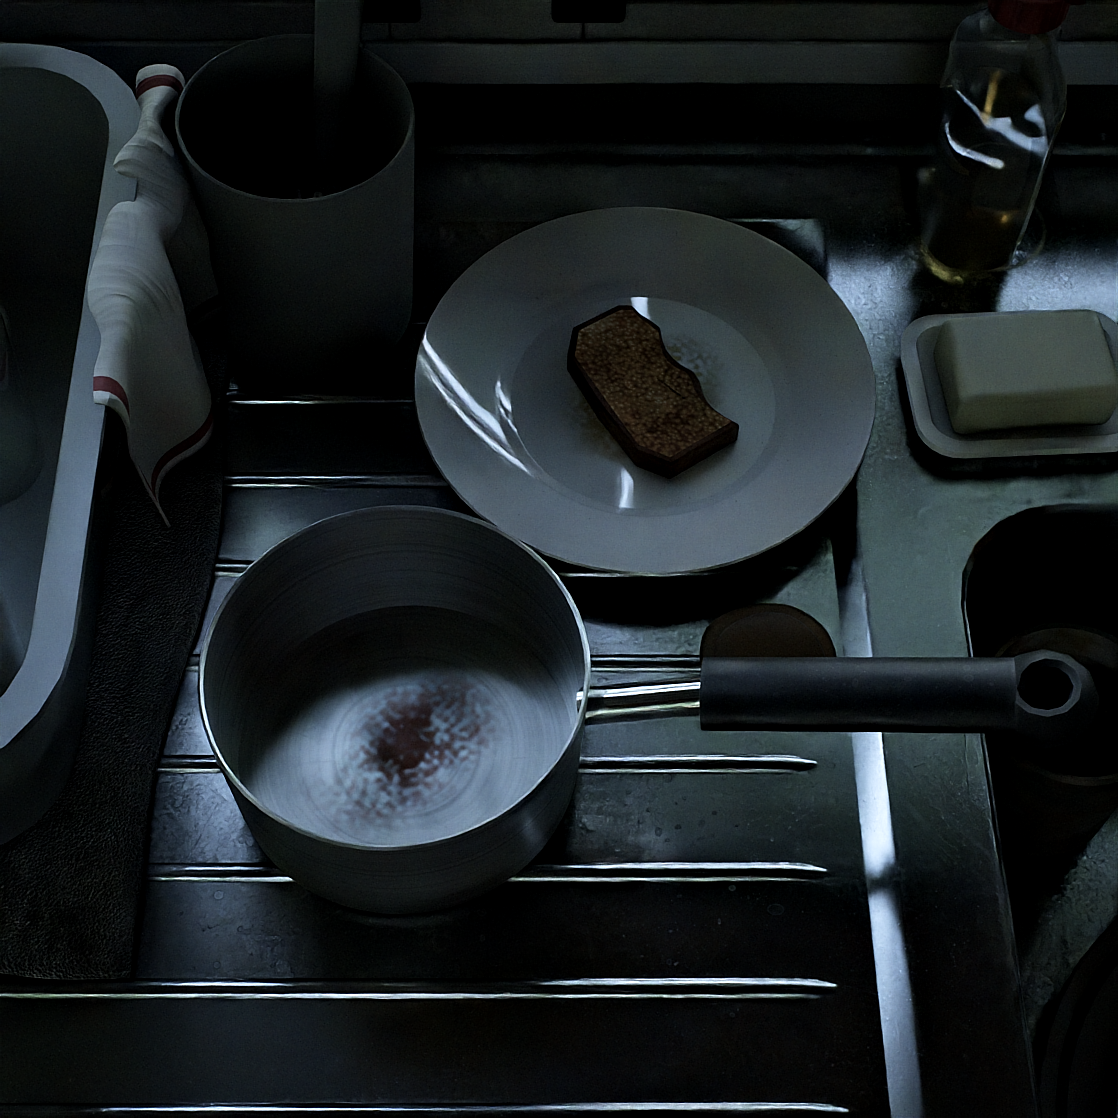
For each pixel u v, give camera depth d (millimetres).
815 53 818
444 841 589
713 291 795
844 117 857
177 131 695
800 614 711
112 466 701
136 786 673
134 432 687
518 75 830
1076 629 788
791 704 599
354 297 736
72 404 631
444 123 861
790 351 776
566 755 608
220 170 760
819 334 775
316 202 680
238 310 747
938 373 766
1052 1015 766
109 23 808
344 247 707
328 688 693
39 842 661
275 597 670
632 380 758
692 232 804
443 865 607
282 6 800
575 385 772
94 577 695
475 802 668
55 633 581
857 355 765
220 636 641
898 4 800
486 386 766
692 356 780
